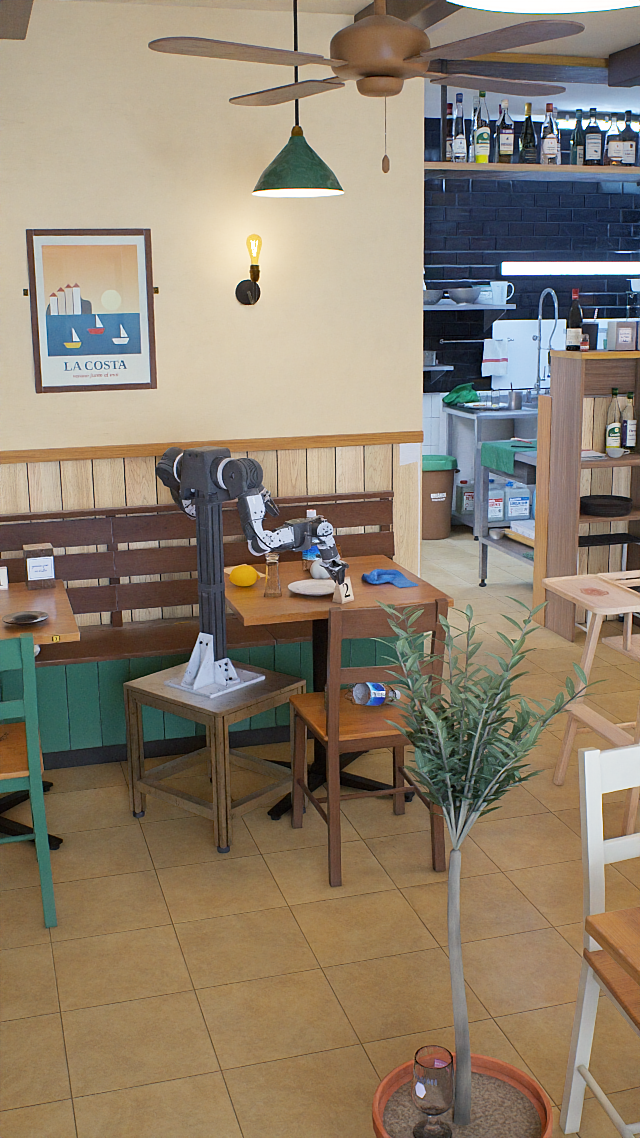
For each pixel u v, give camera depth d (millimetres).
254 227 4508
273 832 3824
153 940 3188
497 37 2073
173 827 3868
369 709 3627
